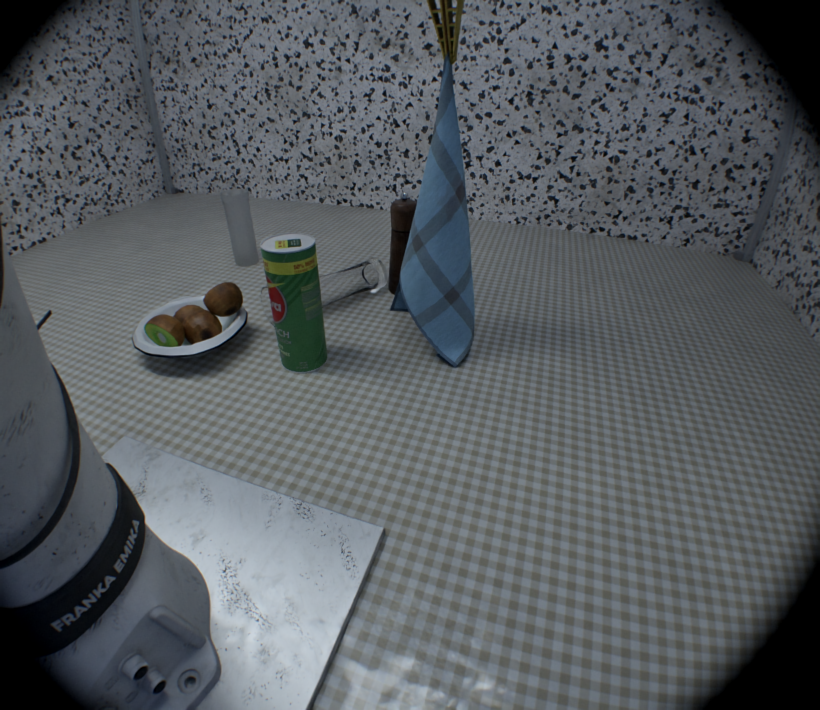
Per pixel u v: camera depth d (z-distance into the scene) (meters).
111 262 0.911
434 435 0.477
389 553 0.360
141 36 1.149
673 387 0.547
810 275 0.685
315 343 0.555
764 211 0.874
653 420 0.495
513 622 0.309
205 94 1.204
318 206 1.254
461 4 0.388
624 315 0.710
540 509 0.396
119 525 0.217
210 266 0.879
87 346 0.626
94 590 0.195
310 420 0.497
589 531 0.374
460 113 1.016
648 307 0.736
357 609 0.319
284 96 1.134
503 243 0.995
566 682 0.270
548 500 0.404
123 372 0.571
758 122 0.794
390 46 0.980
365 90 1.058
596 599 0.321
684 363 0.593
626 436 0.474
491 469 0.437
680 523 0.375
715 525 0.370
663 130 0.882
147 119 1.280
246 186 1.336
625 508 0.393
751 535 0.357
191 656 0.267
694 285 0.819
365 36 0.984
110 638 0.207
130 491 0.252
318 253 0.938
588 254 0.944
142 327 0.593
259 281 0.816
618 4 0.777
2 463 0.143
